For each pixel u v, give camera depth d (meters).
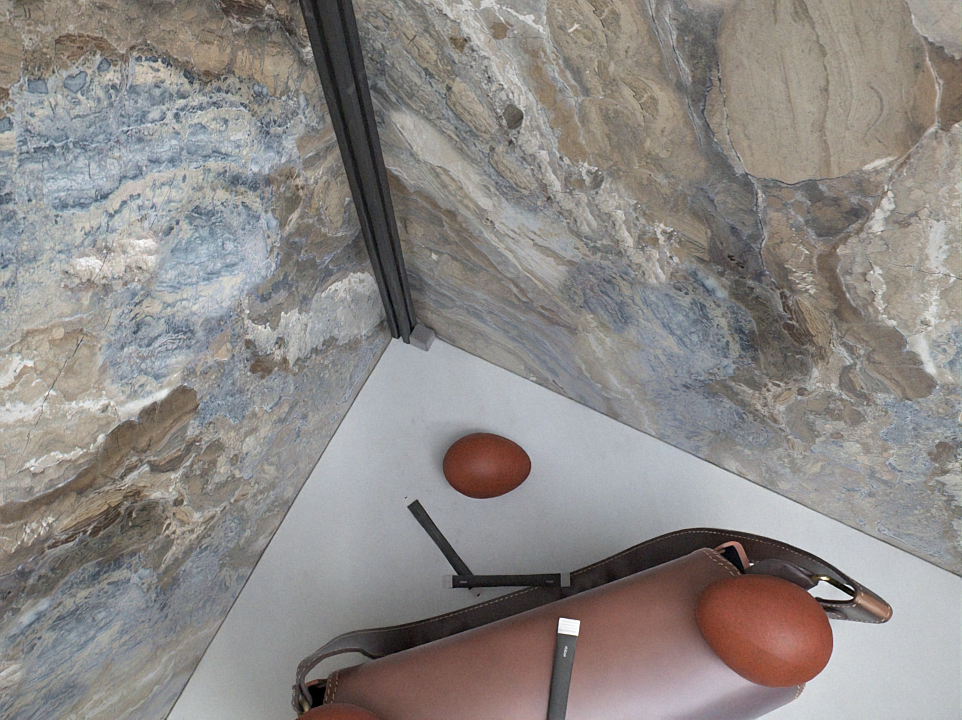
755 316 0.468
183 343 0.416
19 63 0.243
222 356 0.463
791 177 0.352
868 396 0.482
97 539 0.413
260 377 0.525
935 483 0.538
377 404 0.733
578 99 0.376
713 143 0.358
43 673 0.413
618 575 0.637
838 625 0.648
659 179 0.400
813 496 0.665
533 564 0.672
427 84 0.421
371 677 0.433
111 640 0.474
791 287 0.425
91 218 0.308
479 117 0.426
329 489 0.699
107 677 0.488
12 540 0.343
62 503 0.369
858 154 0.320
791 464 0.629
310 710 0.368
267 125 0.401
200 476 0.501
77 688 0.456
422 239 0.590
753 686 0.422
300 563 0.671
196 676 0.631
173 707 0.620
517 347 0.687
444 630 0.640
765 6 0.280
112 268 0.334
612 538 0.682
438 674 0.430
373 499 0.696
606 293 0.531
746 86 0.318
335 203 0.518
